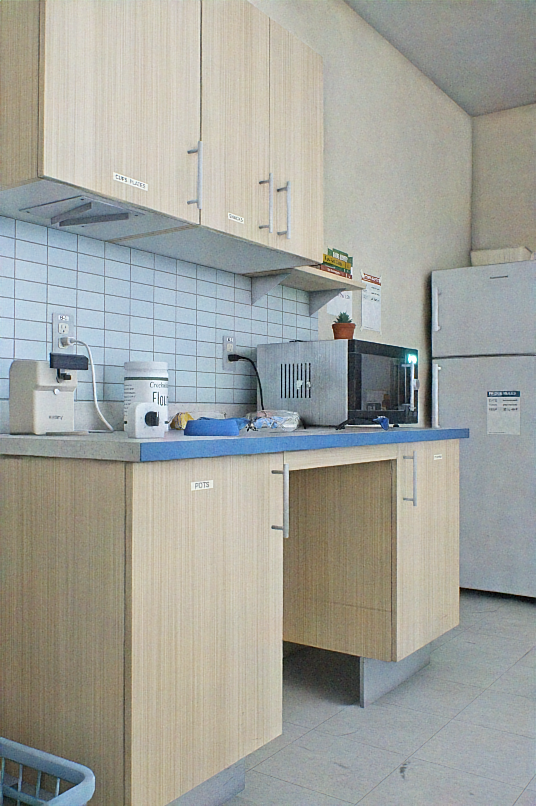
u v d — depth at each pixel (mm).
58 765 1410
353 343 2423
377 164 3546
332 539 2434
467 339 3823
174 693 1482
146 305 2279
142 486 1414
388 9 3354
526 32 3549
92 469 1451
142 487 1414
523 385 3661
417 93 3928
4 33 1632
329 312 3169
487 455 3756
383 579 2329
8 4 1626
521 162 4410
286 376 2567
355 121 3372
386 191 3622
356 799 1803
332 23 3210
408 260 3821
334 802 1789
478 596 3810
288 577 2527
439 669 2723
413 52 3756
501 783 1881
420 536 2450
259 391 2630
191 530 1527
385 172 3614
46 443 1514
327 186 3166
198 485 1545
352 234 3341
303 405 2527
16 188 1639
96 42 1672
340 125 3260
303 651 2927
